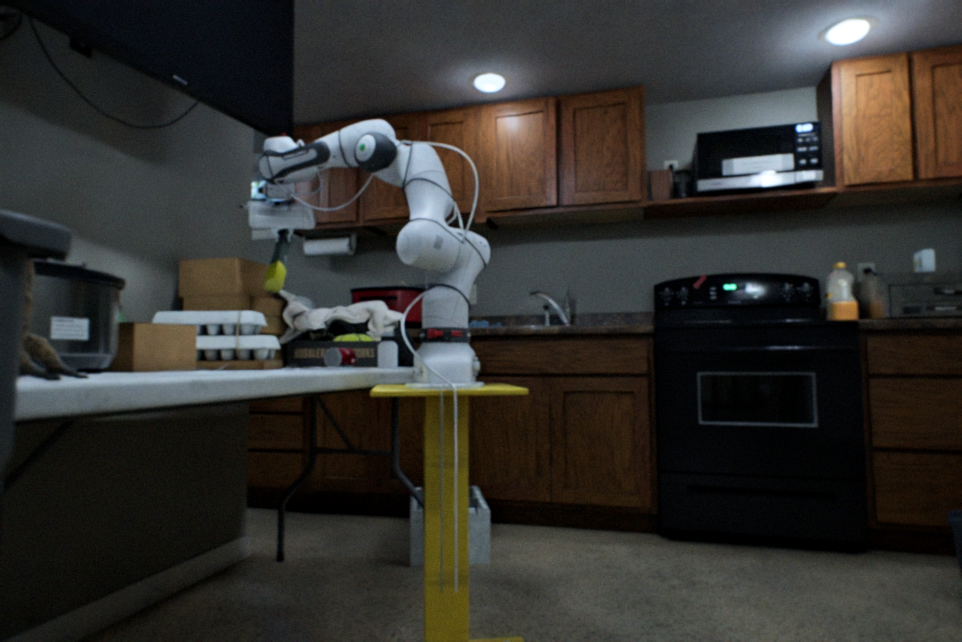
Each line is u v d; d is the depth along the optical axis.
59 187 1.731
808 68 2.984
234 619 1.870
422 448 2.960
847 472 2.427
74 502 1.753
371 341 2.165
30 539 1.631
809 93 3.187
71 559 1.742
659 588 2.098
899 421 2.444
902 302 2.693
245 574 2.261
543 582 2.155
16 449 1.600
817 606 1.951
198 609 1.949
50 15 1.383
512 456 2.844
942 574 2.248
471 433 2.892
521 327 2.849
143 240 2.007
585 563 2.354
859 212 3.092
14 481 1.134
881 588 2.107
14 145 1.614
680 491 2.592
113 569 1.874
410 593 2.061
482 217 3.284
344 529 2.847
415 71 2.975
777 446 2.496
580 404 2.777
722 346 2.573
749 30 2.634
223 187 2.388
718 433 2.556
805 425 2.475
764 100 3.241
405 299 2.996
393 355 1.927
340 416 3.083
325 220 3.507
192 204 2.225
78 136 1.792
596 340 2.771
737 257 3.227
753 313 3.083
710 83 3.129
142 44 1.603
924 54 2.772
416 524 2.335
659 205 3.048
